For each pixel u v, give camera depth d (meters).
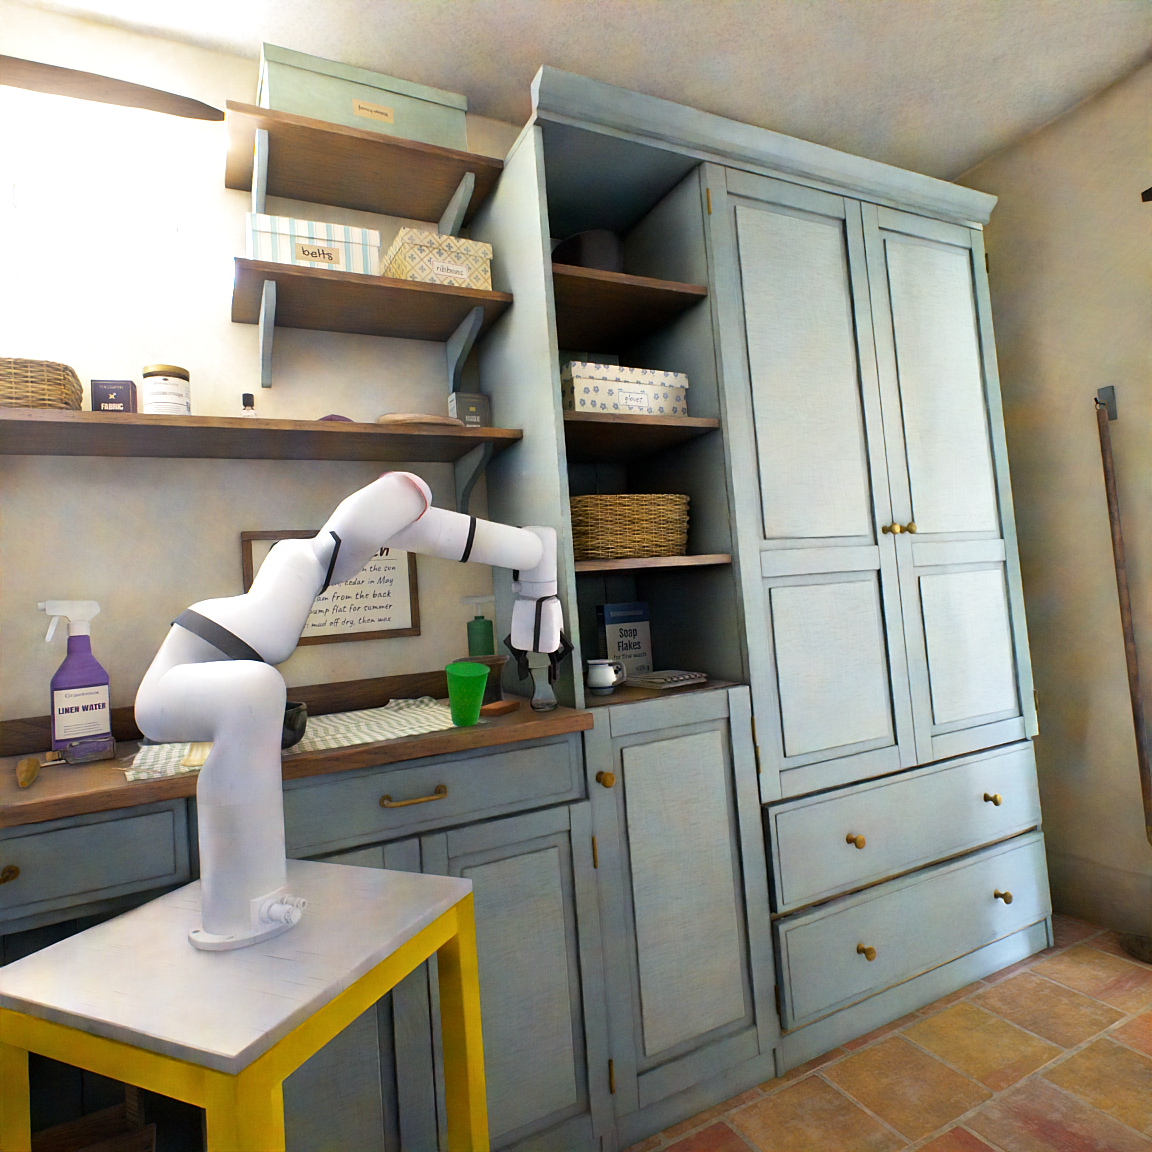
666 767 1.510
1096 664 2.131
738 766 1.588
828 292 1.847
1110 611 2.092
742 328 1.716
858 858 1.722
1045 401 2.231
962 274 2.100
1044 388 2.232
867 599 1.814
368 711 1.620
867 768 1.759
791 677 1.682
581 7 1.632
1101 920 2.147
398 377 1.811
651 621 1.979
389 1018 1.211
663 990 1.462
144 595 1.526
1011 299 2.312
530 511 1.618
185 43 1.649
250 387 1.655
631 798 1.467
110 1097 1.406
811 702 1.703
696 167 1.719
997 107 2.099
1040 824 2.073
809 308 1.812
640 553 1.629
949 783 1.885
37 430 1.287
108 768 1.182
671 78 1.879
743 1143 1.416
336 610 1.687
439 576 1.814
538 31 1.691
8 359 1.249
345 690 1.659
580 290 1.617
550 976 1.337
